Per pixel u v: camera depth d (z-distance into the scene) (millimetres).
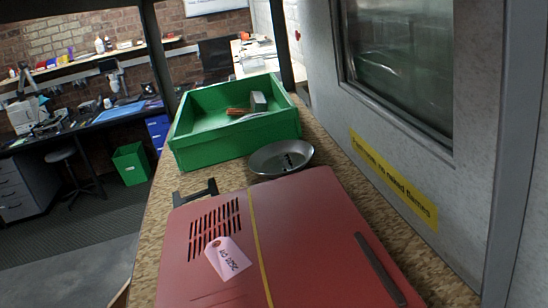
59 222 1778
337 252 309
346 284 271
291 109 623
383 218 436
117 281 1411
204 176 529
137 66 2514
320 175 443
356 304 251
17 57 1759
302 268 287
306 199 392
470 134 360
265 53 1661
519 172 206
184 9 2626
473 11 306
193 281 258
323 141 656
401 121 522
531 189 297
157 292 237
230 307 237
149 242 362
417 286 327
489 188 353
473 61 326
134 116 2109
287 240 323
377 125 592
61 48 2016
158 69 728
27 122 1750
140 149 2460
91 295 1269
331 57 740
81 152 1926
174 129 542
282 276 276
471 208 394
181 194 474
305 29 908
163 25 2563
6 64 1701
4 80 1634
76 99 2210
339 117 802
